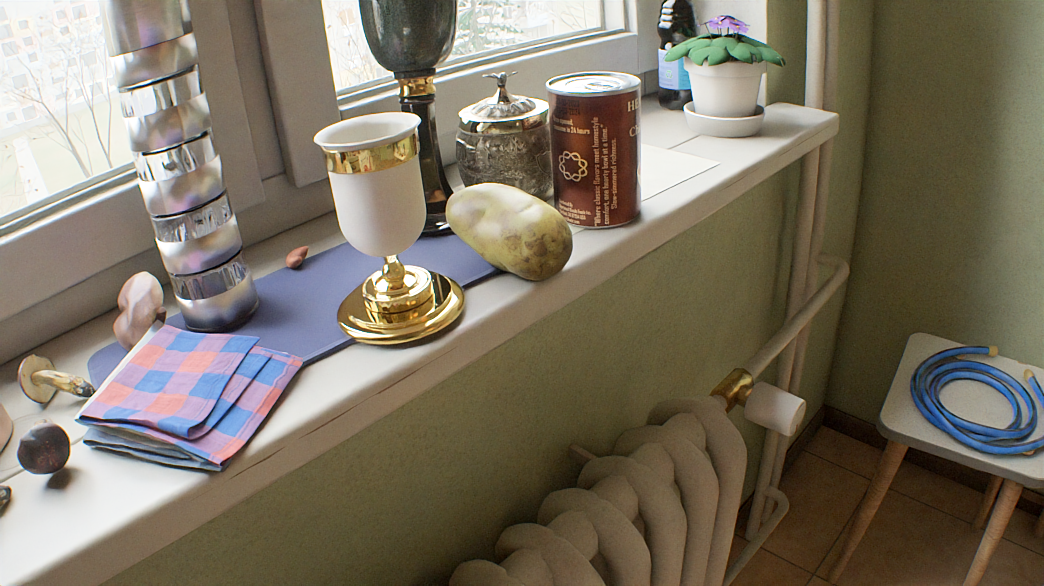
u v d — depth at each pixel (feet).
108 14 1.053
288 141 1.786
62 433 1.018
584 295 2.222
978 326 3.923
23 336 1.410
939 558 3.819
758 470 4.386
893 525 4.176
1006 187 3.437
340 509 1.714
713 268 2.864
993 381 3.215
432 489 1.964
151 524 0.966
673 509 1.993
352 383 1.251
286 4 1.634
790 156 2.365
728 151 2.266
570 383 2.321
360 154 1.176
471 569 1.794
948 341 3.682
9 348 1.386
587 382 2.399
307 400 1.212
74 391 1.203
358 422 1.254
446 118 2.166
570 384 2.323
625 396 2.635
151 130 1.175
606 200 1.721
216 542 1.439
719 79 2.300
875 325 4.579
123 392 1.145
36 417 1.184
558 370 2.245
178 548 1.359
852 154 3.931
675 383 2.933
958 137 3.570
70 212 1.378
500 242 1.488
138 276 1.389
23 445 0.952
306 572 1.683
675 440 2.159
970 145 3.527
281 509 1.565
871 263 4.421
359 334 1.347
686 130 2.514
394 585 1.969
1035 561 3.592
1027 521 3.895
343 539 1.752
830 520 4.341
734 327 3.237
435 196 1.805
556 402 2.295
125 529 0.931
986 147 3.446
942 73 3.479
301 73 1.742
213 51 1.532
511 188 1.574
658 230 1.824
